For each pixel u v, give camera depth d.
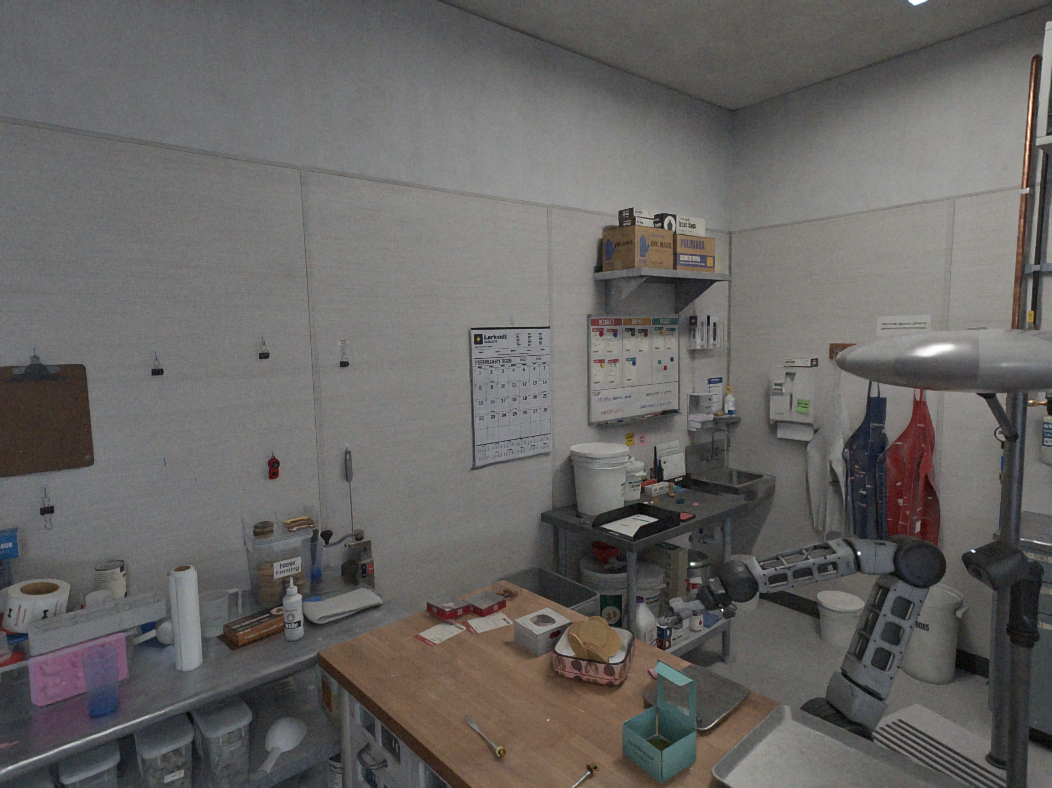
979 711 2.906
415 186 2.569
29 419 1.816
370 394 2.502
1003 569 1.210
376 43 2.425
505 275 2.902
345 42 2.347
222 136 2.099
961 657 3.250
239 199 2.144
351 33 2.359
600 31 2.873
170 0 1.983
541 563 3.173
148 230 1.981
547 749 1.321
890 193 3.323
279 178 2.224
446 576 2.800
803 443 3.799
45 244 1.823
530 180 2.961
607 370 3.378
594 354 3.304
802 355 3.758
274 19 2.182
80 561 1.926
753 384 4.024
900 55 3.235
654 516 2.991
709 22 2.819
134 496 2.004
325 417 2.389
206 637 1.881
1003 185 2.957
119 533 1.985
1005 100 2.930
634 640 1.642
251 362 2.203
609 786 1.213
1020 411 1.577
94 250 1.896
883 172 3.341
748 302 4.004
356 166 2.403
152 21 1.956
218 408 2.144
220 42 2.079
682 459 3.817
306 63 2.260
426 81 2.573
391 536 2.607
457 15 2.648
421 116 2.569
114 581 1.870
